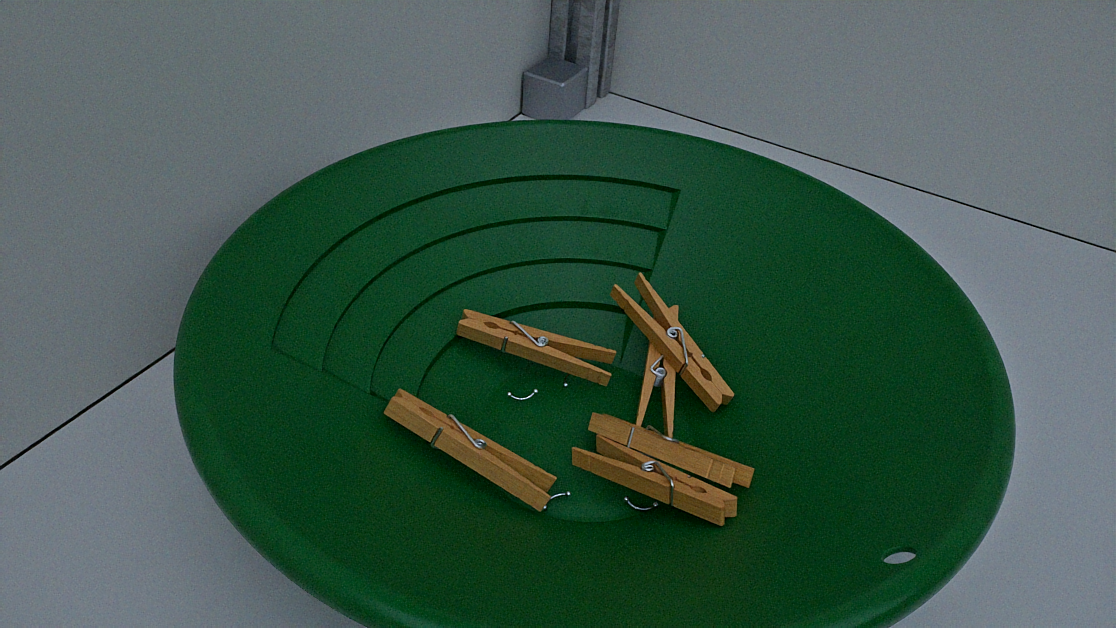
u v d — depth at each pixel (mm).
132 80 409
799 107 693
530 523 402
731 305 495
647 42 728
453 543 348
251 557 397
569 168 531
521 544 370
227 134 470
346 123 549
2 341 401
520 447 451
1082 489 460
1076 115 599
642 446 426
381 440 404
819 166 697
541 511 423
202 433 334
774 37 674
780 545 353
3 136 367
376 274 470
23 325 408
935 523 330
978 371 394
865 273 466
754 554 351
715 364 484
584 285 517
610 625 295
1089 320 569
